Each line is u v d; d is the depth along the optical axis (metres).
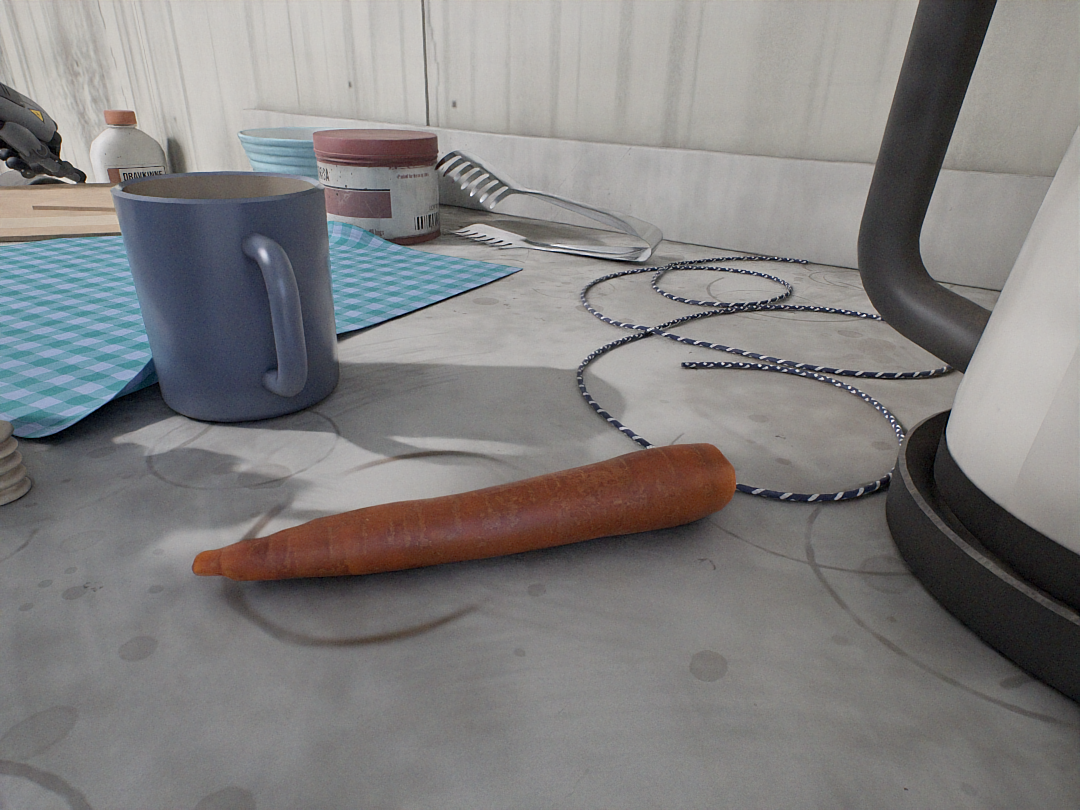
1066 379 0.192
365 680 0.189
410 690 0.186
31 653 0.196
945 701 0.188
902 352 0.421
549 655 0.198
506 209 0.777
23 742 0.171
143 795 0.159
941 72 0.256
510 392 0.356
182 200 0.275
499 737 0.174
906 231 0.282
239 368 0.305
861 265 0.295
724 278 0.563
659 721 0.179
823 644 0.205
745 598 0.221
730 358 0.406
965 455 0.229
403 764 0.167
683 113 0.652
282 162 0.693
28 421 0.313
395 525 0.218
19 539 0.240
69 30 1.185
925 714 0.184
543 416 0.333
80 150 1.295
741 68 0.612
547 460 0.296
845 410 0.347
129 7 1.073
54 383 0.349
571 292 0.518
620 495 0.232
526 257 0.610
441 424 0.323
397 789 0.161
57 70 1.248
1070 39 0.490
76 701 0.181
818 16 0.568
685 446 0.248
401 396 0.349
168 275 0.288
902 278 0.284
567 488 0.231
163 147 1.145
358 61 0.854
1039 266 0.207
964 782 0.167
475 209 0.803
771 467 0.295
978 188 0.529
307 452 0.297
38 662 0.193
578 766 0.167
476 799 0.159
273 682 0.187
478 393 0.354
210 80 1.023
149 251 0.286
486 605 0.215
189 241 0.280
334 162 0.612
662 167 0.660
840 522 0.260
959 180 0.534
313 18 0.872
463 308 0.478
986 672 0.197
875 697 0.188
